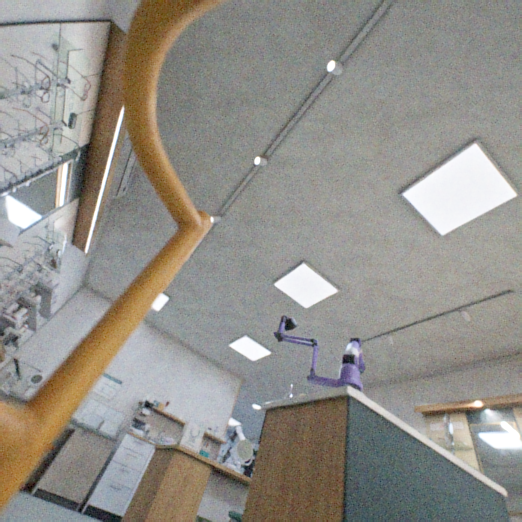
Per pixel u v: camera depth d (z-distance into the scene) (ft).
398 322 10.845
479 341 10.354
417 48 5.321
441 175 6.665
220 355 17.381
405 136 6.400
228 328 14.761
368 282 9.832
